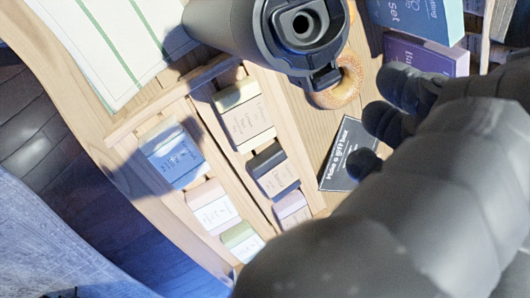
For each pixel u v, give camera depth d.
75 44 0.224
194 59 0.311
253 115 0.331
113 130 0.276
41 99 0.815
